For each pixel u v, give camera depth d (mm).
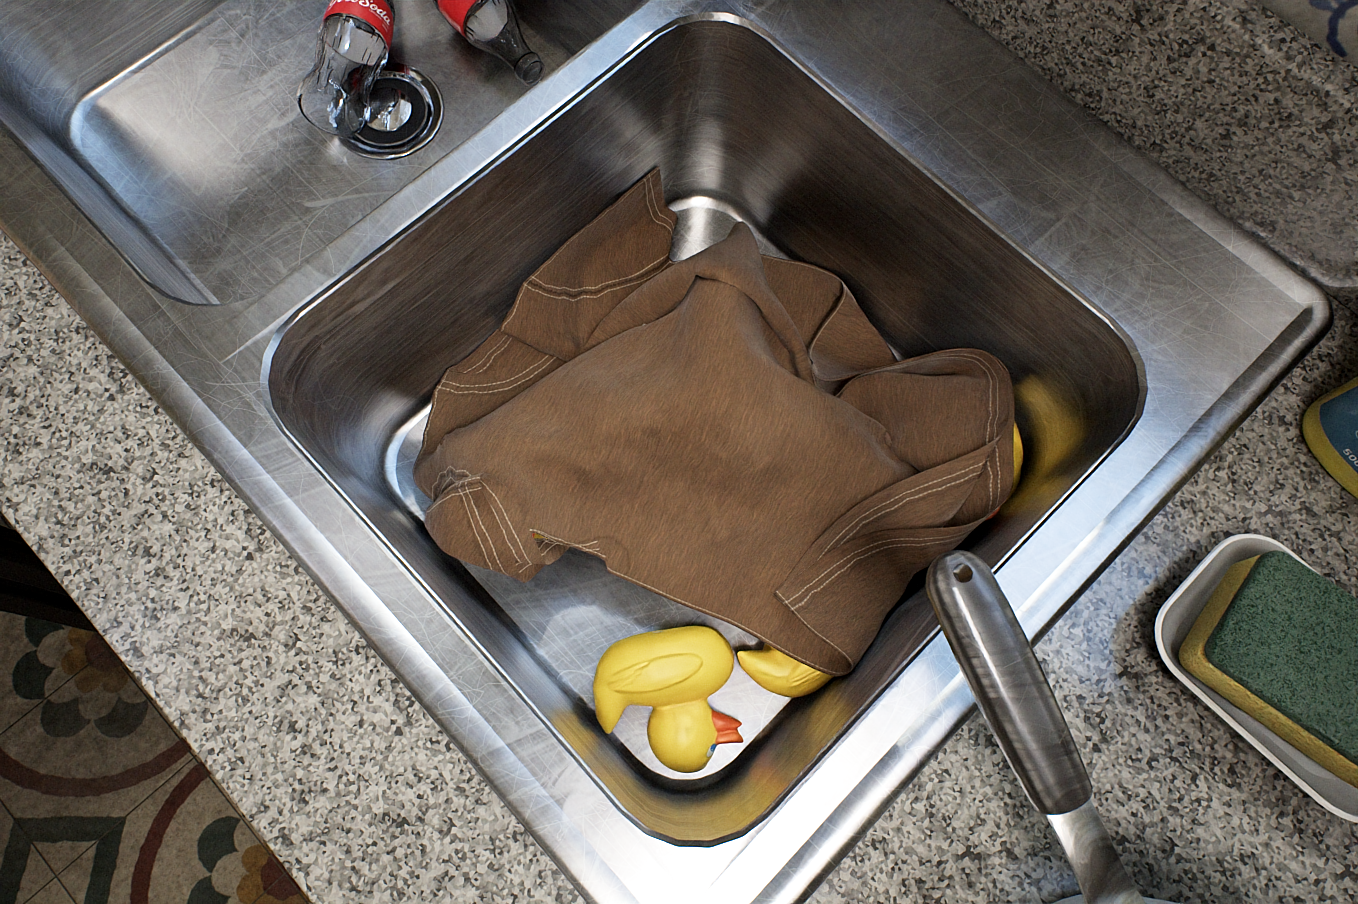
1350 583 505
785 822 463
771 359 655
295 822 463
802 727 567
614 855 458
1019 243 562
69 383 530
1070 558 504
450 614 493
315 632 490
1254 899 459
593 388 630
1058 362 602
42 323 541
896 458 646
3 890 1277
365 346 608
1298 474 522
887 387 660
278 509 506
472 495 583
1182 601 490
